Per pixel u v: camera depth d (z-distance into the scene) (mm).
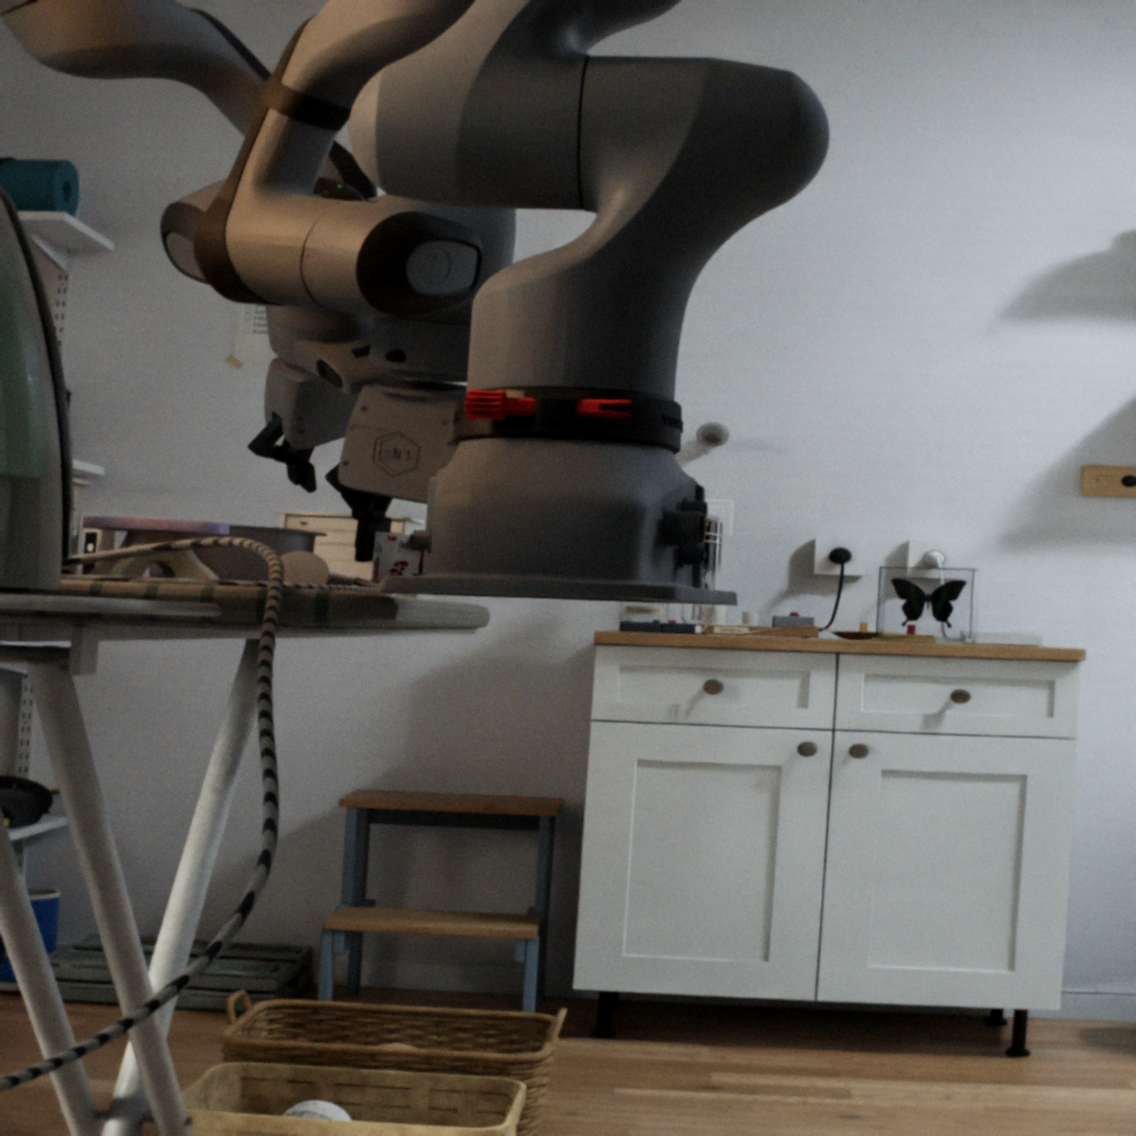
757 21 3620
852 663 3136
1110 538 3510
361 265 1264
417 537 1054
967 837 3112
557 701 3568
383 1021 2596
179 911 1414
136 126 3700
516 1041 2582
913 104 3587
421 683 3589
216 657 3622
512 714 3573
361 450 1424
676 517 999
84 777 1061
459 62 1050
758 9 3621
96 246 3632
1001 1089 2888
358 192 1460
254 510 3634
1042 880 3091
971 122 3577
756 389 3576
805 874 3120
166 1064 1245
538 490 962
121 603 842
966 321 3555
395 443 1409
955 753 3114
